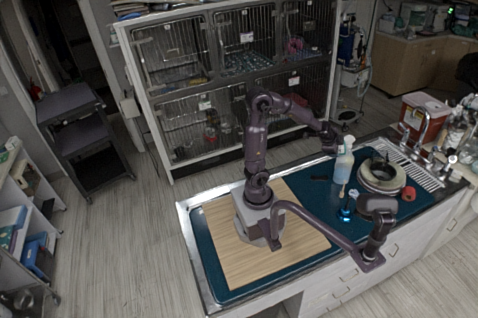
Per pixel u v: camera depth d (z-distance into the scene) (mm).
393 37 3324
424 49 3345
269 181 1362
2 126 2437
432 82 3844
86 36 5774
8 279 1647
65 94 2417
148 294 1888
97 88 5307
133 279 1991
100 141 2398
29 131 2630
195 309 1779
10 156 1909
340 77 2873
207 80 2377
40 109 2216
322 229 609
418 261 1857
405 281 1757
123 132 3763
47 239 2161
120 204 2643
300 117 828
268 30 2198
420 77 3656
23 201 1995
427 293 1661
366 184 1261
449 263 1798
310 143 3127
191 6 1882
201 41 2404
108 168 2817
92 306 1829
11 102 2388
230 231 1145
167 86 2351
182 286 1920
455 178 1291
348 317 1630
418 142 1440
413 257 1706
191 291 1885
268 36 2449
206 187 2717
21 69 3135
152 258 2128
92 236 2350
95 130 2554
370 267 518
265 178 930
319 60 2588
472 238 1918
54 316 1766
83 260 2152
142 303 1835
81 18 5519
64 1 5171
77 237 2352
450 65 3588
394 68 3503
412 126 1535
